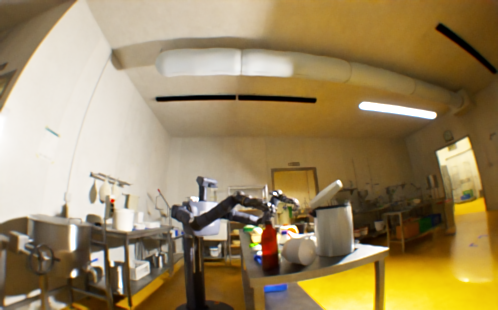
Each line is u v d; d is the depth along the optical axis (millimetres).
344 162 5213
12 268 488
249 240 1494
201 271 1303
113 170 2224
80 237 873
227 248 4050
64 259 691
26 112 799
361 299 1383
